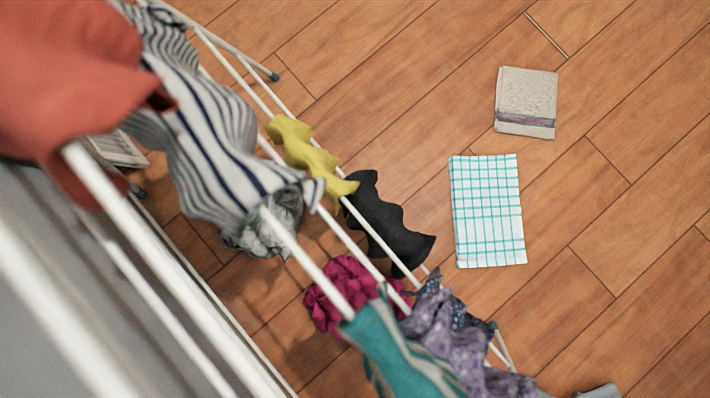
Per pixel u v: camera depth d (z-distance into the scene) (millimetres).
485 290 1087
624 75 1162
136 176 1112
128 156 1039
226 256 1090
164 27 452
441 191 1117
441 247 1099
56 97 214
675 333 1079
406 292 738
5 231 168
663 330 1079
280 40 1163
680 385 1063
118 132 1099
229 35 1163
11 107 209
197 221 1100
